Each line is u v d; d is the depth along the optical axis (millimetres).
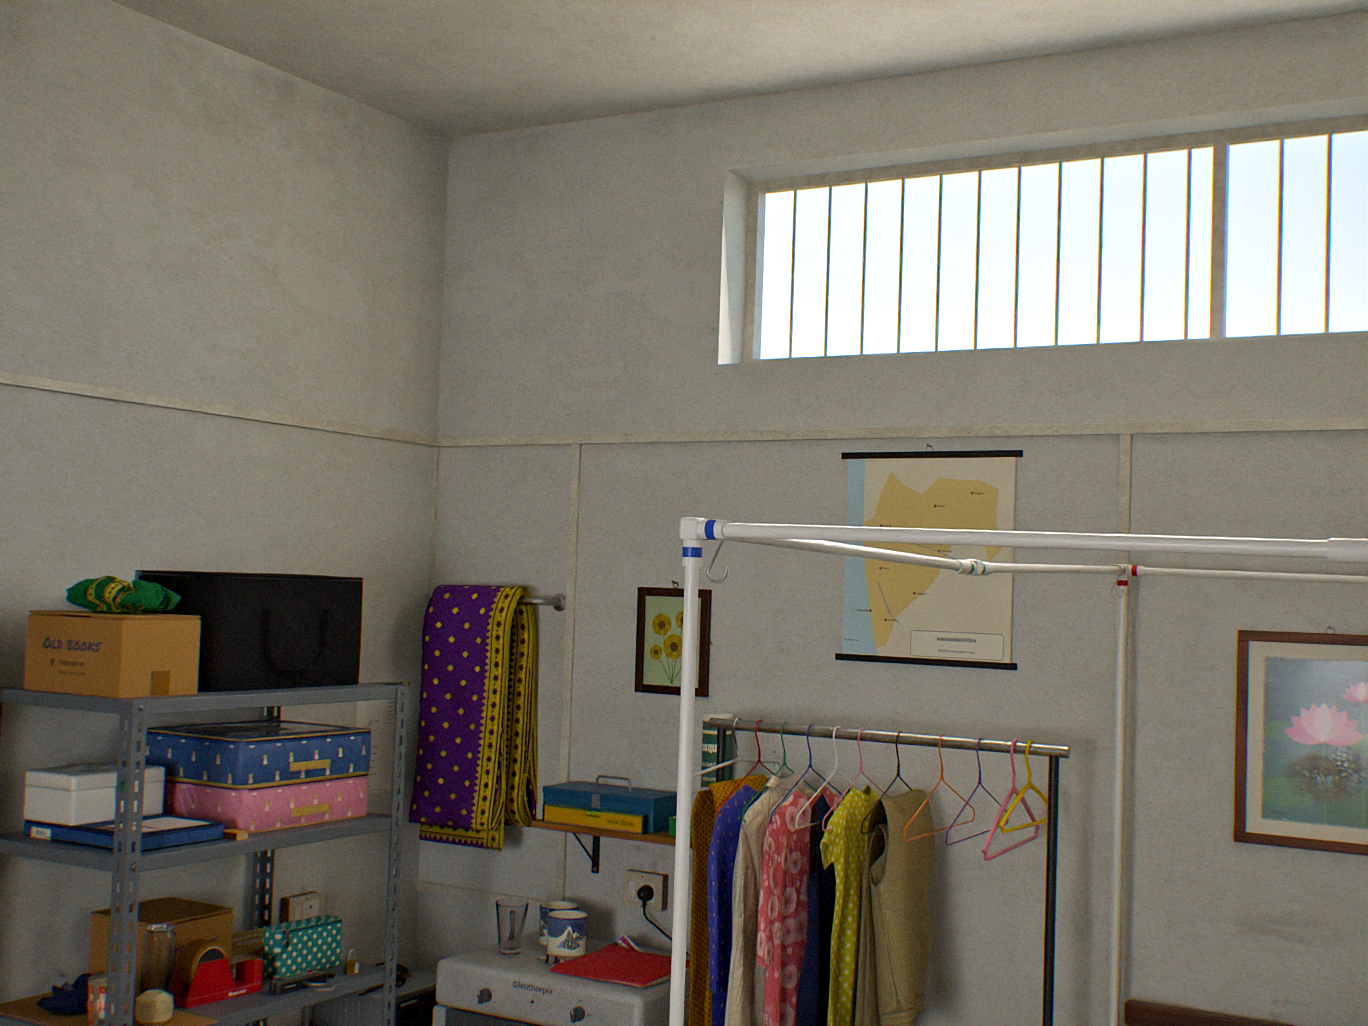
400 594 4422
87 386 3506
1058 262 3817
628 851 4159
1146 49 3598
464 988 3792
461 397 4517
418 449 4483
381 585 4355
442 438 4527
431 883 4460
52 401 3443
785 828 3502
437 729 4266
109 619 3155
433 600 4342
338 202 4199
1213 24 3480
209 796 3441
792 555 3970
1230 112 3505
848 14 3495
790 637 3960
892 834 3435
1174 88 3561
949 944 3712
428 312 4516
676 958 1844
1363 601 3308
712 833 3709
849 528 1768
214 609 3372
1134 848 3513
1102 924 3538
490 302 4484
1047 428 3651
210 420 3826
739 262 4199
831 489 3927
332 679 3667
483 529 4452
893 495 3835
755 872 3545
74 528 3494
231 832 3335
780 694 3965
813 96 4012
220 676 3377
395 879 3728
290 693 3438
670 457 4162
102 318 3554
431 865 4478
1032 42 3631
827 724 3897
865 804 3550
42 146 3417
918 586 3790
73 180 3486
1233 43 3502
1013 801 3654
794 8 3470
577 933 3914
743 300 4220
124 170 3603
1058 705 3615
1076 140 3759
